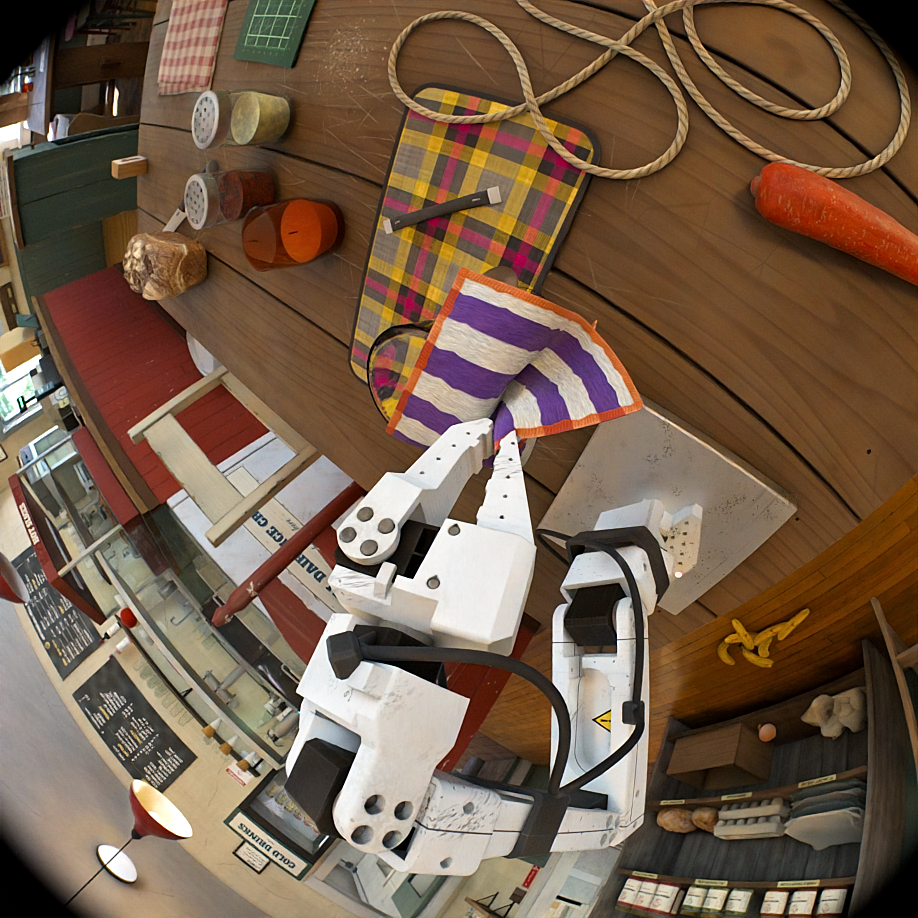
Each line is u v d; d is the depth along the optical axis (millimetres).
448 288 306
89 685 2111
